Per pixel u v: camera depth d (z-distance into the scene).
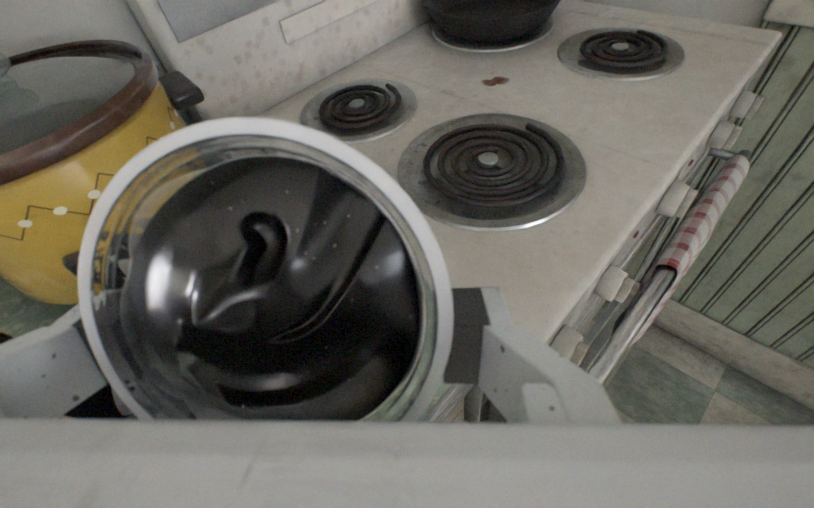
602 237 0.416
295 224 0.074
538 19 0.694
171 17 0.518
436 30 0.801
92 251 0.076
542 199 0.461
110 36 0.547
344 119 0.609
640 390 1.175
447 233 0.445
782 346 1.043
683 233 0.631
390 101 0.632
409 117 0.604
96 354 0.081
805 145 0.759
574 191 0.459
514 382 0.078
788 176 0.807
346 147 0.068
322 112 0.626
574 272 0.392
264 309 0.075
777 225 0.877
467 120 0.580
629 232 0.423
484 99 0.619
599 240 0.414
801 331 0.984
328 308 0.077
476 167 0.495
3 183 0.296
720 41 0.649
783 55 0.706
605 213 0.437
